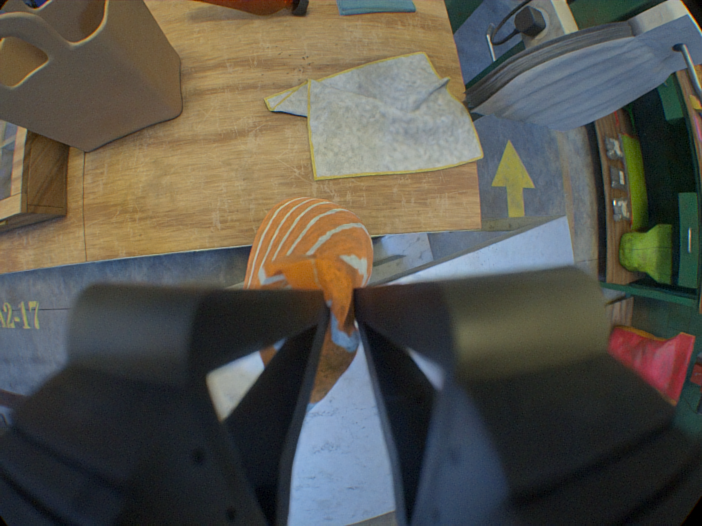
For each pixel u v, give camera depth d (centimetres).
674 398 89.0
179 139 38.2
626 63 18.9
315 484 43.9
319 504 44.6
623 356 128.4
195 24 36.0
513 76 30.2
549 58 24.1
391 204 43.8
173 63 33.8
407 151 42.9
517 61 27.7
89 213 36.6
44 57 19.6
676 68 14.5
